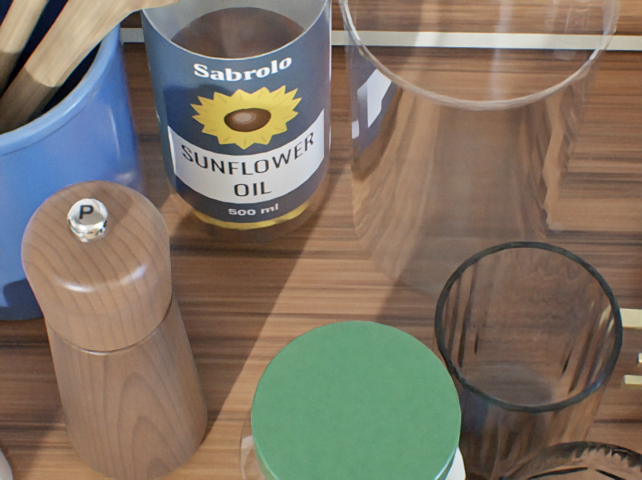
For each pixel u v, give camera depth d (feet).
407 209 2.602
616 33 2.708
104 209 1.940
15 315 2.499
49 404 2.470
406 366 1.958
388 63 2.710
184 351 2.223
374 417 1.933
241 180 2.388
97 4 2.062
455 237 2.582
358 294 2.543
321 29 2.191
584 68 2.707
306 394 1.944
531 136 2.655
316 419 1.932
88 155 2.243
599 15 2.667
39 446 2.443
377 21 2.692
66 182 2.248
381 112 2.673
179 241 2.579
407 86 2.692
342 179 2.623
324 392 1.945
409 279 2.553
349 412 1.935
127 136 2.349
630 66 2.708
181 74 2.192
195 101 2.233
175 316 2.143
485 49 2.721
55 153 2.178
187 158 2.383
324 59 2.263
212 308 2.533
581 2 2.638
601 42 2.716
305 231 2.586
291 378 1.952
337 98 2.683
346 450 1.916
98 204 1.940
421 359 1.962
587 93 2.688
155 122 2.665
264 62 2.148
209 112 2.245
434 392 1.945
